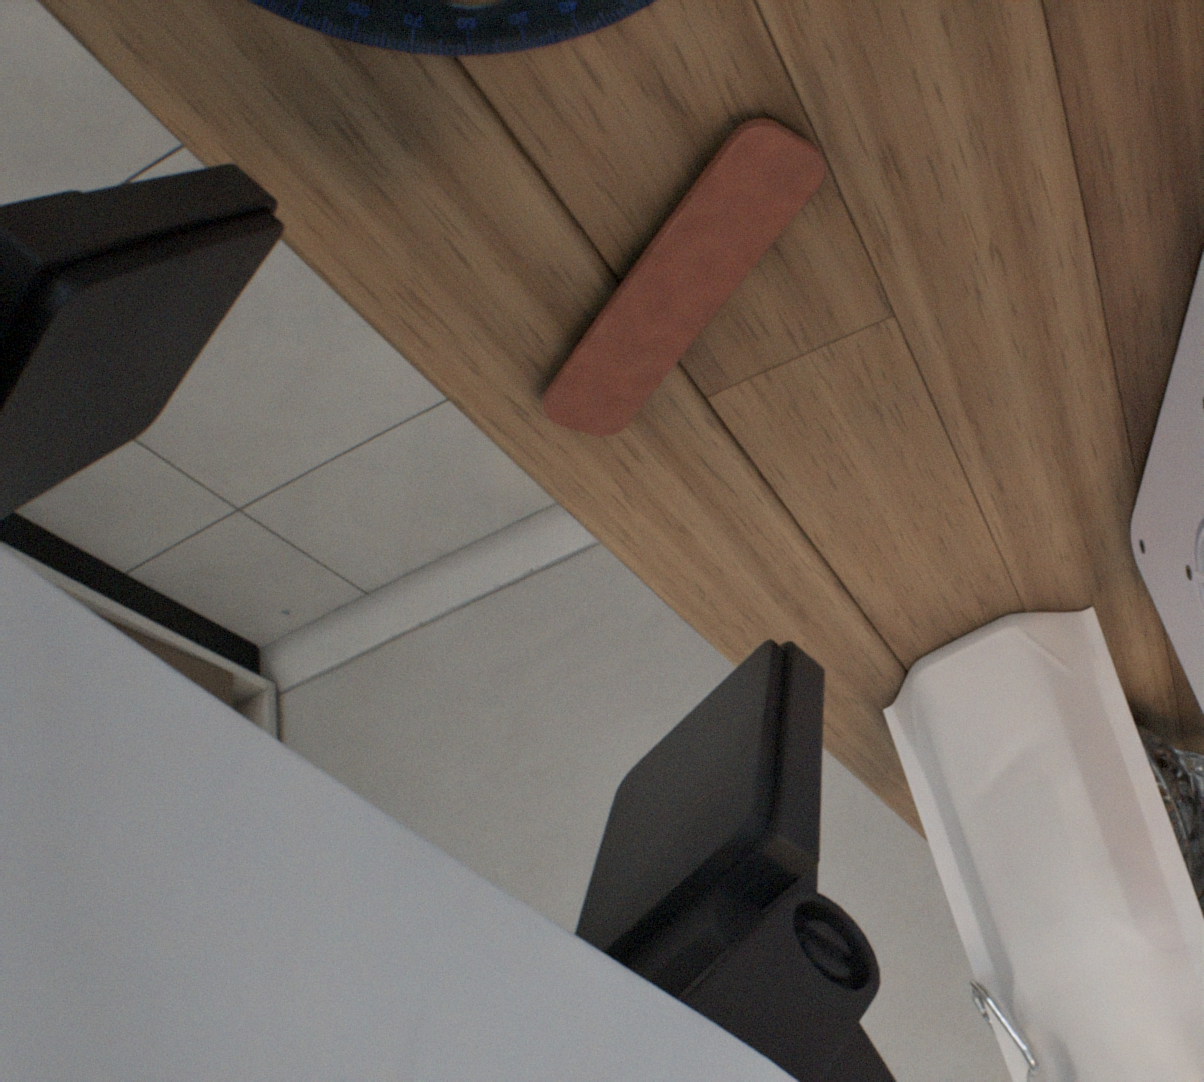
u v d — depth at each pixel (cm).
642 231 22.8
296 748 153.5
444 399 133.0
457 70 18.3
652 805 11.9
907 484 34.1
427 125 18.9
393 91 18.1
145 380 9.2
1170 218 27.5
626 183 21.7
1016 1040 39.7
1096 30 22.0
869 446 31.9
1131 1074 37.9
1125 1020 38.0
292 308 113.2
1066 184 25.5
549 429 27.0
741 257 23.5
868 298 26.8
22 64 79.4
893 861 128.8
